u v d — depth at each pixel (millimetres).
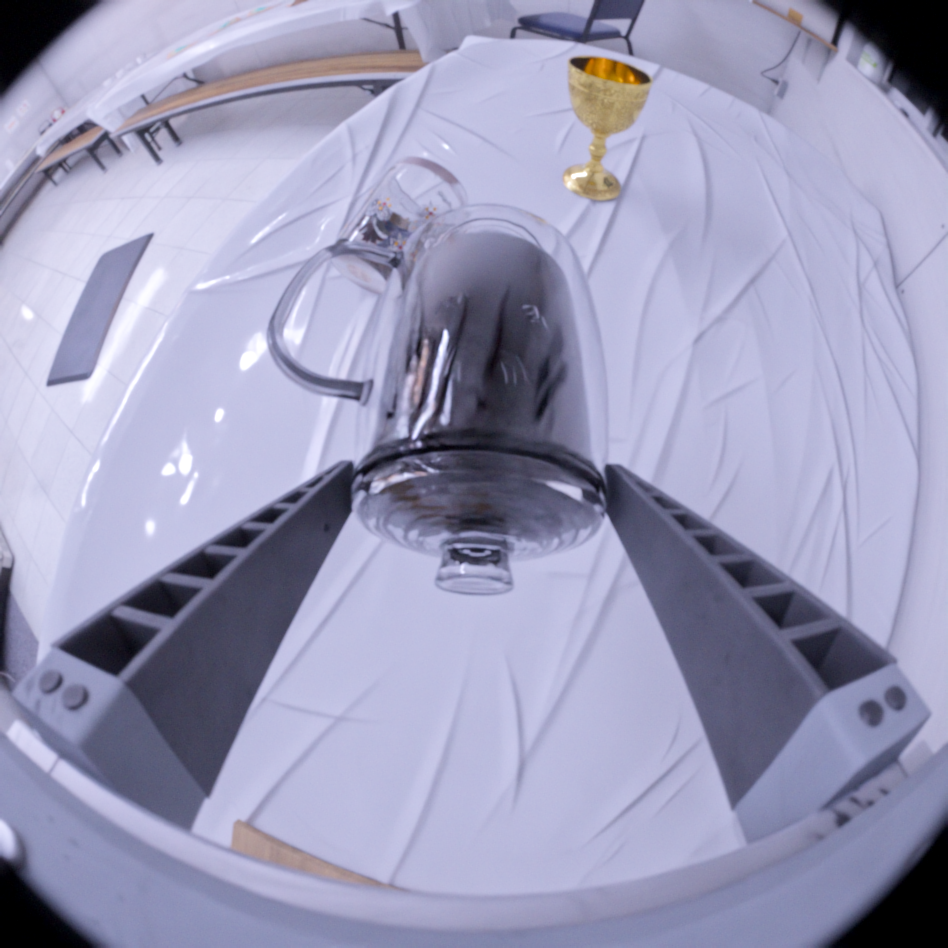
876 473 277
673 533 81
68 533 315
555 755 260
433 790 259
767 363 313
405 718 275
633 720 261
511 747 264
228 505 321
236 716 58
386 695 280
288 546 86
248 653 66
